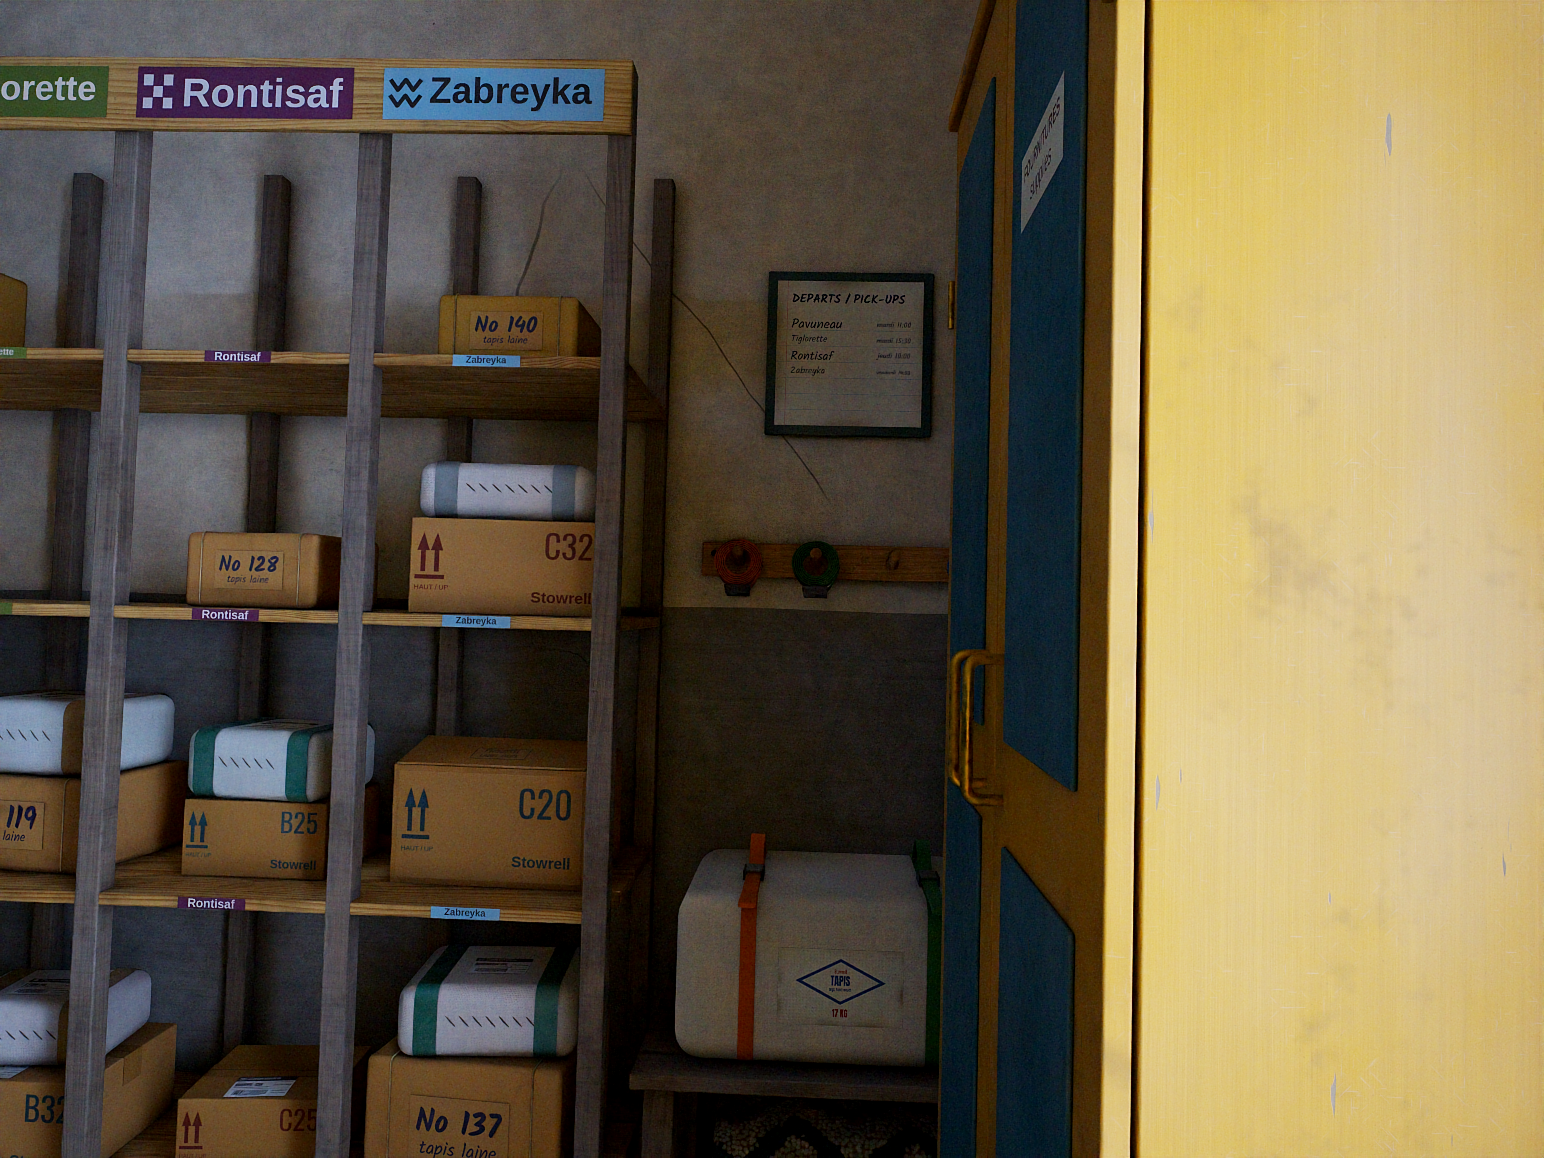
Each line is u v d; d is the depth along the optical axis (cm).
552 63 168.7
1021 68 101.2
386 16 223.7
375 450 171.1
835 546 213.0
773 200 218.8
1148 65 70.0
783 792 213.6
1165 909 67.2
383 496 219.5
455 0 223.3
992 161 119.3
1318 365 68.2
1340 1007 66.5
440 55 222.9
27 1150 174.3
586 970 163.8
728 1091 164.1
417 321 220.8
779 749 214.0
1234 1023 66.7
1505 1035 66.0
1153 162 69.2
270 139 223.7
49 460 222.7
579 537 175.9
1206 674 67.7
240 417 221.4
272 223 218.1
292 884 175.3
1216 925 67.0
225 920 217.1
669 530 216.8
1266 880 67.0
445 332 179.4
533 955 190.6
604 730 165.3
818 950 167.9
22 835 178.2
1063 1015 75.2
